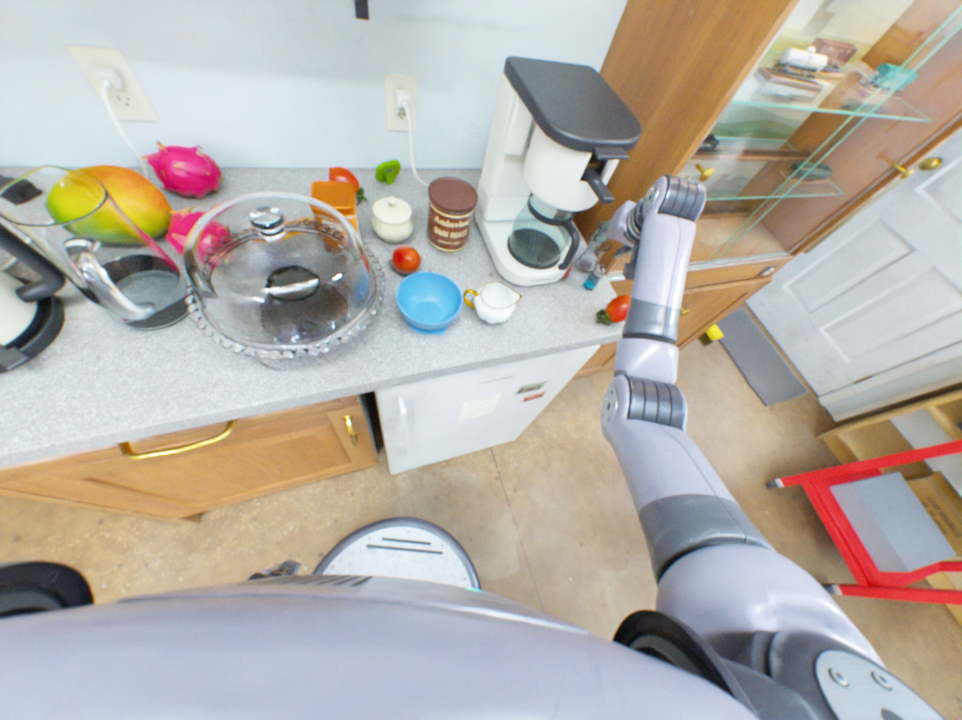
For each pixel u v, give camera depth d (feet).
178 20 1.907
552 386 3.349
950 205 5.083
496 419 3.735
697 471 1.035
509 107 2.024
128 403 1.696
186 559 3.731
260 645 0.293
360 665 0.294
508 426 4.188
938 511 5.334
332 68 2.294
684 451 1.128
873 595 4.483
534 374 2.892
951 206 5.076
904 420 6.402
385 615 0.354
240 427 2.260
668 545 0.877
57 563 0.516
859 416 6.999
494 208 2.594
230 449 2.529
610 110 1.920
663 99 2.365
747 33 1.849
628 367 1.513
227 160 2.556
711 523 0.857
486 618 0.396
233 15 1.956
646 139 2.547
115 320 1.873
